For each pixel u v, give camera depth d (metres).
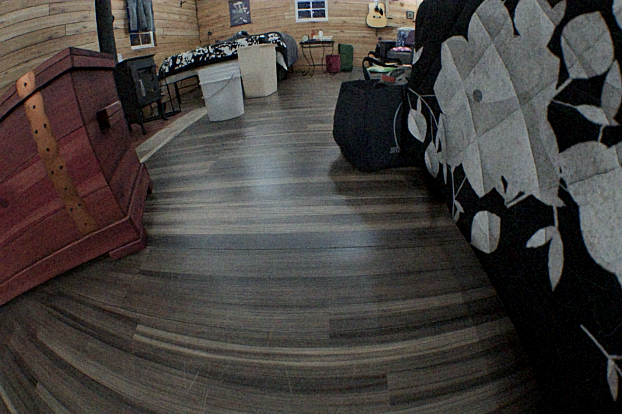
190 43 3.244
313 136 1.039
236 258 0.484
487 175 0.292
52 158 0.275
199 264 0.470
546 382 0.123
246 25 3.459
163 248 0.509
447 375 0.266
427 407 0.233
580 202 0.127
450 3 0.282
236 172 0.798
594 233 0.107
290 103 1.657
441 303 0.371
